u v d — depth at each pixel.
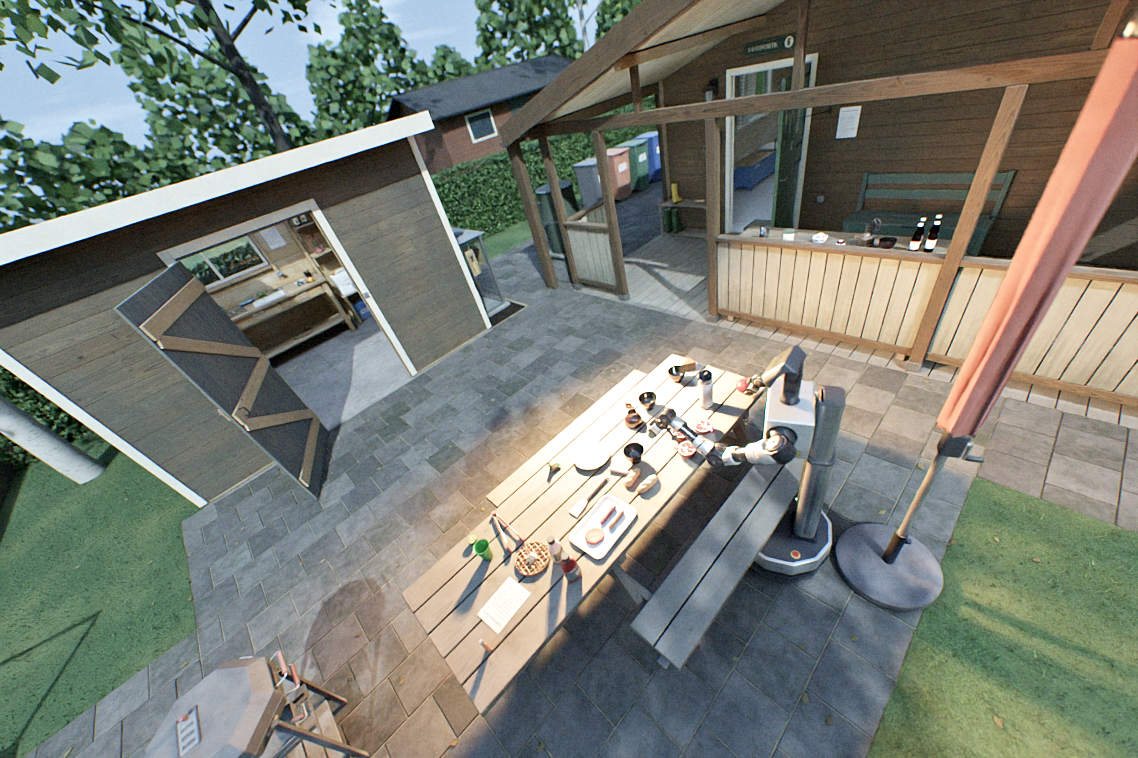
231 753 1.595
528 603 1.857
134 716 2.604
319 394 5.262
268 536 3.554
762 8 4.276
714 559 2.137
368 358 5.750
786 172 4.830
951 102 4.022
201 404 3.749
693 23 3.546
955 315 3.029
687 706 2.055
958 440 1.629
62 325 3.033
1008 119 2.296
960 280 2.889
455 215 8.345
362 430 4.463
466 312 5.311
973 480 2.629
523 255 7.665
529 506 2.281
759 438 3.240
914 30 3.918
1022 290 1.209
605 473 2.335
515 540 2.123
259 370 3.710
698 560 2.149
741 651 2.184
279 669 2.034
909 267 3.053
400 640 2.622
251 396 3.416
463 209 8.430
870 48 4.191
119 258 3.116
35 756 2.546
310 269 6.355
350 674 2.522
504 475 3.514
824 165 5.048
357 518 3.494
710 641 2.249
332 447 4.341
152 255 3.229
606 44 3.406
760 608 2.321
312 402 5.144
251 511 3.844
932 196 4.491
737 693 2.053
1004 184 4.057
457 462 3.761
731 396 2.594
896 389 3.327
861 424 3.136
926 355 3.314
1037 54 3.520
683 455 2.252
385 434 4.321
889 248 3.274
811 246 3.418
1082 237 1.083
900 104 4.277
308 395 5.303
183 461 3.798
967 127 4.045
